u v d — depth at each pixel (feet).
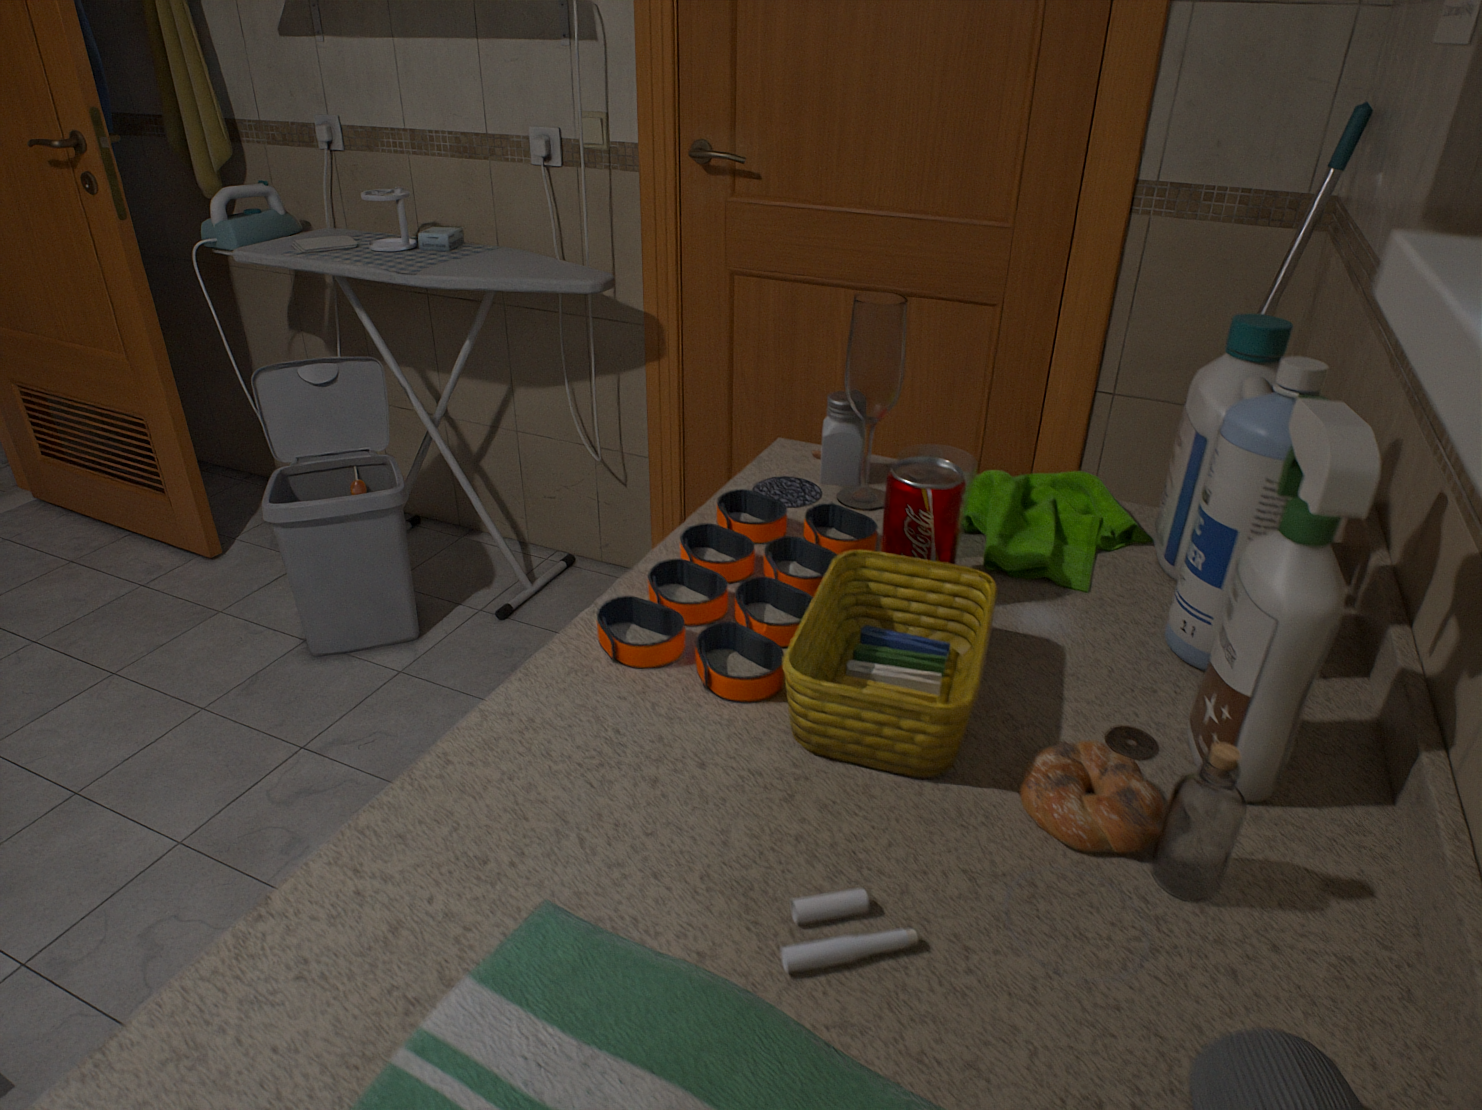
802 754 2.206
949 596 2.551
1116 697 2.408
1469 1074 1.451
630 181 7.119
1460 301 0.668
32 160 7.515
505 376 8.432
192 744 6.606
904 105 6.139
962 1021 1.617
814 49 6.214
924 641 2.537
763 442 7.687
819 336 7.088
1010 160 6.023
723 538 2.993
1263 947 1.752
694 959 1.719
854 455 3.414
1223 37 5.250
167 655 7.518
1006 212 6.170
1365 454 1.728
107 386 8.354
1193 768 2.180
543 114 7.170
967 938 1.766
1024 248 6.197
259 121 8.320
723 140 6.707
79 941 5.171
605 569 8.804
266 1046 1.554
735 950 1.737
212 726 6.778
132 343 7.912
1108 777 2.035
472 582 8.567
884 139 6.283
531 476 8.823
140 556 8.884
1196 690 2.438
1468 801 1.837
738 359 7.451
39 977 4.966
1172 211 5.735
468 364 8.547
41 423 9.179
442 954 1.718
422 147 7.742
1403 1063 1.551
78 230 7.632
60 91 6.977
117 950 5.129
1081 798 1.970
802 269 6.887
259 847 5.799
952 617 2.571
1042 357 6.456
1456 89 3.168
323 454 7.549
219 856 5.729
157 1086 1.489
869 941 1.714
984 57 5.826
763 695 2.368
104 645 7.622
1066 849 1.961
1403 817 2.003
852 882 1.879
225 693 7.116
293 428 7.436
